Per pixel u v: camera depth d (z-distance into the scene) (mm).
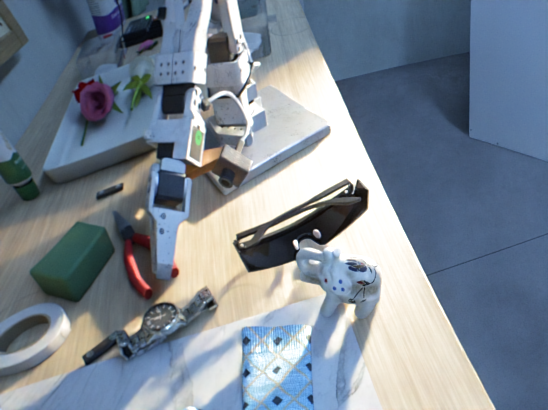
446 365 435
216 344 427
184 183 445
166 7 455
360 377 419
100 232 472
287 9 1027
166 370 398
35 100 747
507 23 1994
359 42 2669
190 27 457
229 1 519
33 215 534
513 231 1928
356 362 429
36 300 437
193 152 460
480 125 2300
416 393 414
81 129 684
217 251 515
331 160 638
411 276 507
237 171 510
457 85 2703
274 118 681
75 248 449
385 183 2101
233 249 519
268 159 614
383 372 426
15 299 436
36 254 485
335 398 402
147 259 496
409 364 434
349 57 2687
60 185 582
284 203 576
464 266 1794
